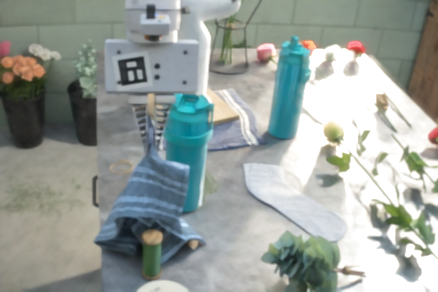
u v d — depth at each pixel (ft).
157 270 2.640
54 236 6.957
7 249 6.625
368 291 2.719
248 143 3.877
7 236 6.833
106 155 3.578
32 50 8.005
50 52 8.203
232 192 3.363
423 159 3.937
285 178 3.550
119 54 2.222
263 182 3.460
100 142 3.709
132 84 2.276
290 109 3.834
